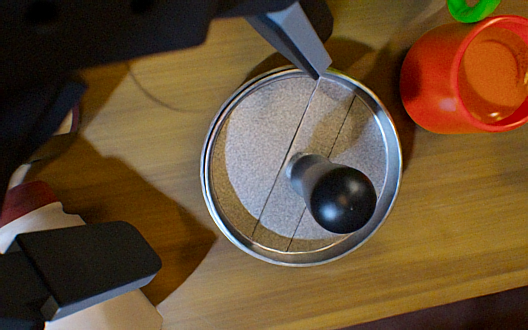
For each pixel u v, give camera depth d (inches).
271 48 8.70
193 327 9.68
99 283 3.58
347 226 5.65
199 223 9.20
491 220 10.40
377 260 10.11
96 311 7.09
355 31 8.91
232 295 9.68
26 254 3.34
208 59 8.54
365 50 9.03
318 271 9.91
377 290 10.28
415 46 8.32
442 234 10.26
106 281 3.66
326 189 5.57
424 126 8.71
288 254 9.11
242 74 8.71
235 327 9.85
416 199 9.95
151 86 8.46
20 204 7.18
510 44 7.49
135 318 7.53
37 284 3.19
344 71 9.04
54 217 7.58
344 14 8.80
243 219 8.86
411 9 9.01
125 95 8.41
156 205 8.97
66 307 3.22
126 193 8.81
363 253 10.01
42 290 3.17
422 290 10.49
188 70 8.52
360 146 8.95
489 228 10.44
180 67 8.48
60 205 7.93
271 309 9.91
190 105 8.66
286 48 2.99
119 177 8.72
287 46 2.84
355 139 8.90
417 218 10.06
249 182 8.72
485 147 9.97
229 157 8.54
